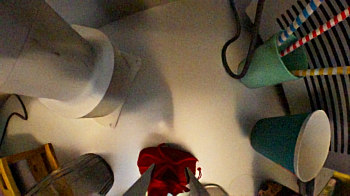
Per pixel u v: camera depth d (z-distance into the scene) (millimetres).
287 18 139
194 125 216
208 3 238
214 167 213
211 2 239
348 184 463
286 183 224
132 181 199
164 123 212
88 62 115
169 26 225
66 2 136
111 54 138
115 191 194
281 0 129
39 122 186
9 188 54
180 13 230
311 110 156
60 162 186
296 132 112
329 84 110
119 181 196
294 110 197
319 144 122
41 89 70
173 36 224
